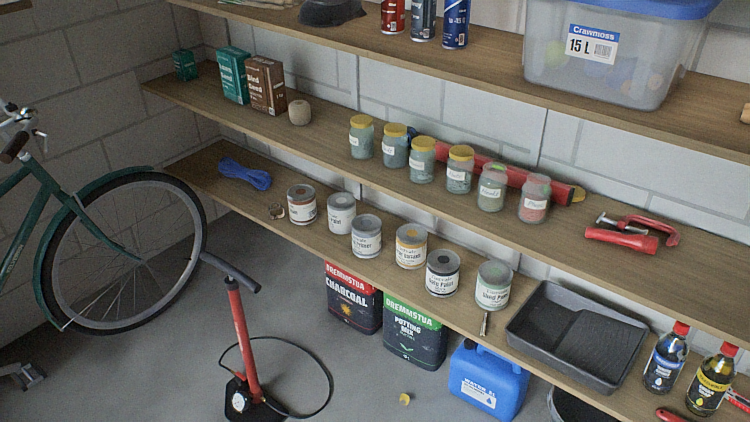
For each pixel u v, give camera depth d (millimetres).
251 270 2636
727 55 1261
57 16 1993
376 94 1989
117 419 2008
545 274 1894
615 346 1609
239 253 2737
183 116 2564
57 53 2039
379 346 2258
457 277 1826
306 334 2315
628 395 1532
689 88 1225
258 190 2368
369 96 2015
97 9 2093
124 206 2490
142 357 2231
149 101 2401
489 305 1782
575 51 1154
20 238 1815
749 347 1168
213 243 2802
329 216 2103
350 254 2026
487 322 1753
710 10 1017
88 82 2166
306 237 2108
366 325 2263
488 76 1294
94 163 2306
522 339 1613
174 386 2118
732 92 1206
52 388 2119
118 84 2264
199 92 2213
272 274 2612
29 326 2339
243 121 2006
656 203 1530
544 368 1609
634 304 1727
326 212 2235
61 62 2062
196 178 2451
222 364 2198
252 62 1963
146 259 2692
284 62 2219
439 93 1814
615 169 1557
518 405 1952
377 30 1564
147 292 2528
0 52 1895
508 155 1759
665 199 1510
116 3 2142
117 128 2330
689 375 1582
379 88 1967
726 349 1357
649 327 1733
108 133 2308
